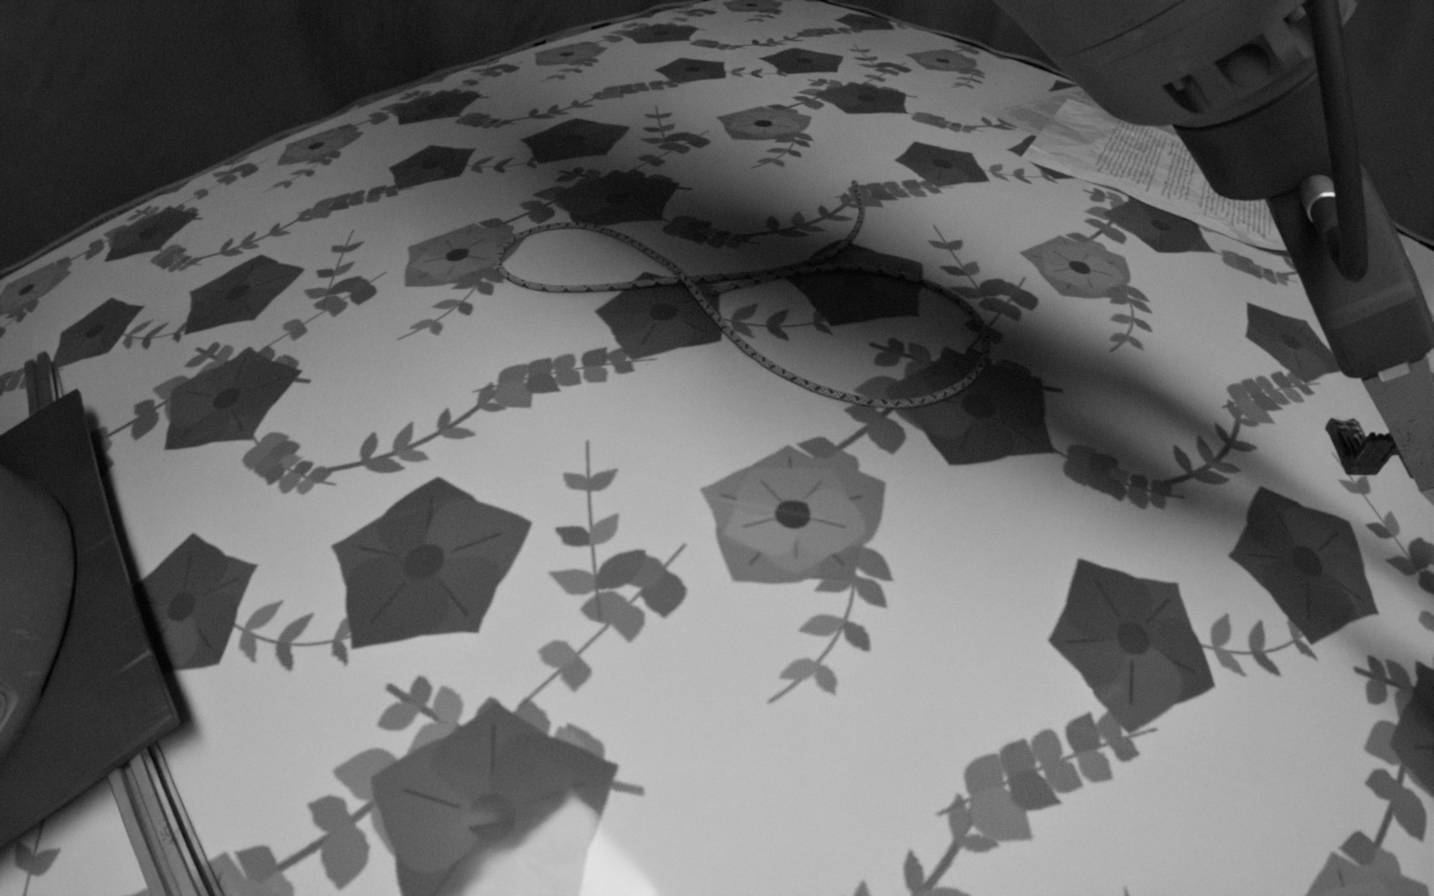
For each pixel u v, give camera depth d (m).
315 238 0.543
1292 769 0.248
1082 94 0.748
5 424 0.408
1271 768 0.250
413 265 0.507
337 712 0.283
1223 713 0.269
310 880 0.234
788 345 0.436
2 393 0.432
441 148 0.645
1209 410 0.396
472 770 0.268
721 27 0.882
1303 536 0.330
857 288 0.475
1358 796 0.235
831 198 0.558
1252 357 0.430
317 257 0.523
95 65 0.524
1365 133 0.158
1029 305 0.464
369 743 0.274
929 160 0.608
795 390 0.410
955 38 0.905
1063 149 0.635
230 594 0.321
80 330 0.479
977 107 0.700
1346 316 0.163
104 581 0.294
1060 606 0.312
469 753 0.273
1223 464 0.366
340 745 0.273
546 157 0.618
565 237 0.524
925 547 0.337
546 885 0.238
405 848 0.246
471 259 0.509
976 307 0.462
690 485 0.366
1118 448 0.376
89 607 0.284
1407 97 0.506
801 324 0.450
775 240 0.515
